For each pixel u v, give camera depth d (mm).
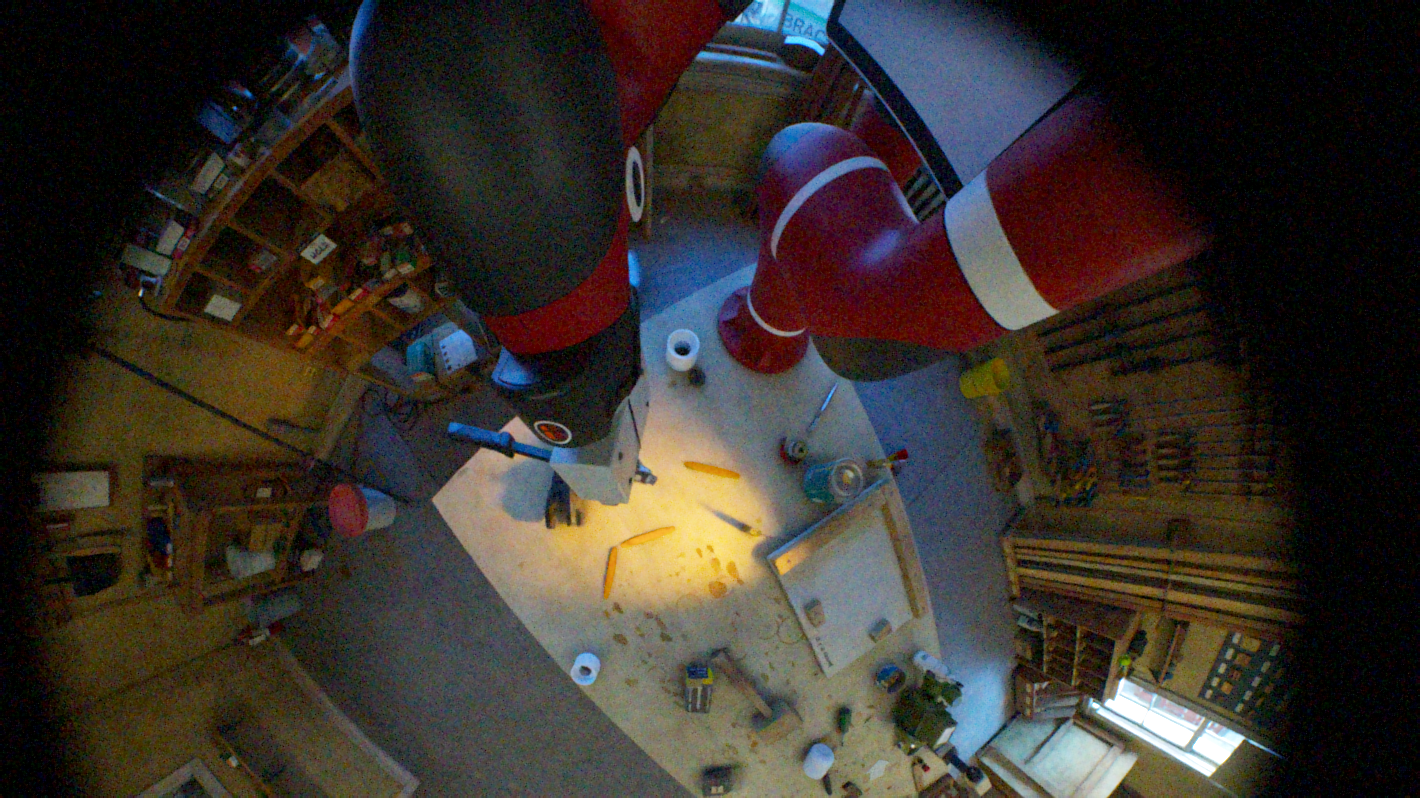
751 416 499
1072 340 577
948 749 676
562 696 1646
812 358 470
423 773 1881
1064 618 1142
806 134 102
